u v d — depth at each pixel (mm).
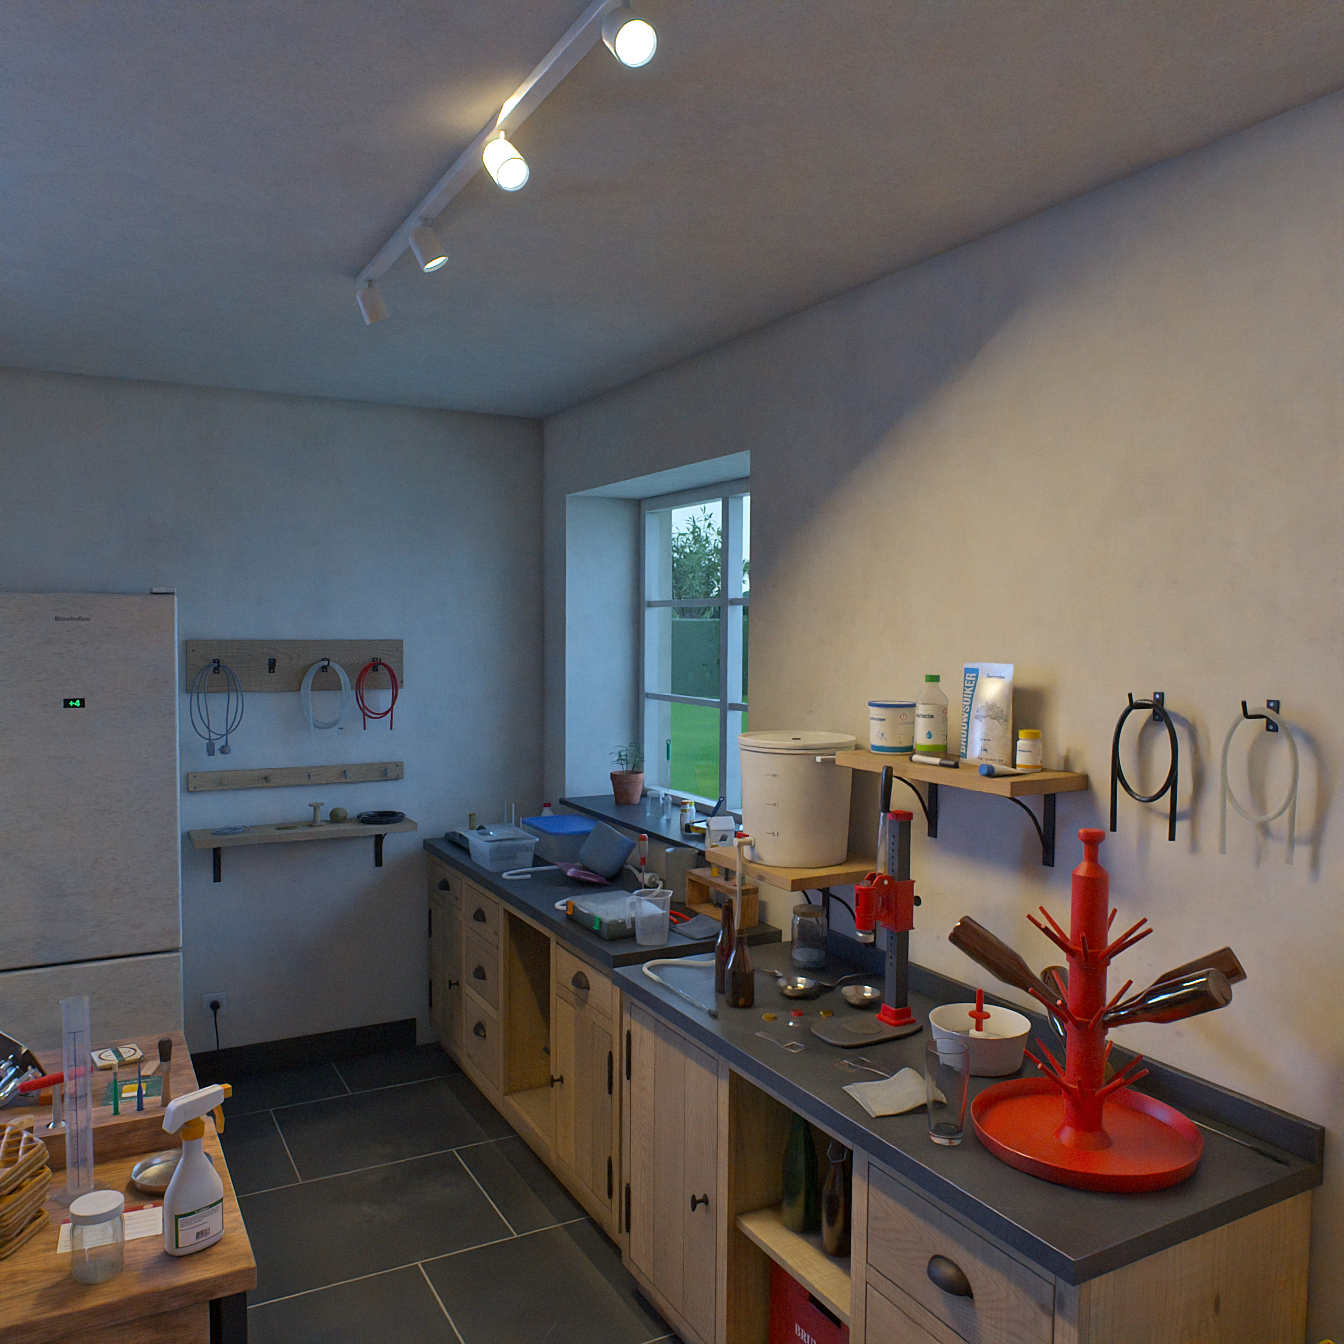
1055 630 2326
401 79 1781
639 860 4042
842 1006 2586
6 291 2934
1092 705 2244
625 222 2420
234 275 2800
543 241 2544
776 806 2735
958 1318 1789
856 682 2916
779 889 3247
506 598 4736
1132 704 2066
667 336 3384
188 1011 4195
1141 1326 1639
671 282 2846
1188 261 2033
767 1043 2354
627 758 4765
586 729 4667
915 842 2722
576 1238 3175
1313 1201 1849
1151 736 2122
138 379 4014
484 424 4657
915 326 2692
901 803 2766
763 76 1765
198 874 4193
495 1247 3125
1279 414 1885
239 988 4280
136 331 3345
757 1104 2467
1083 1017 1874
